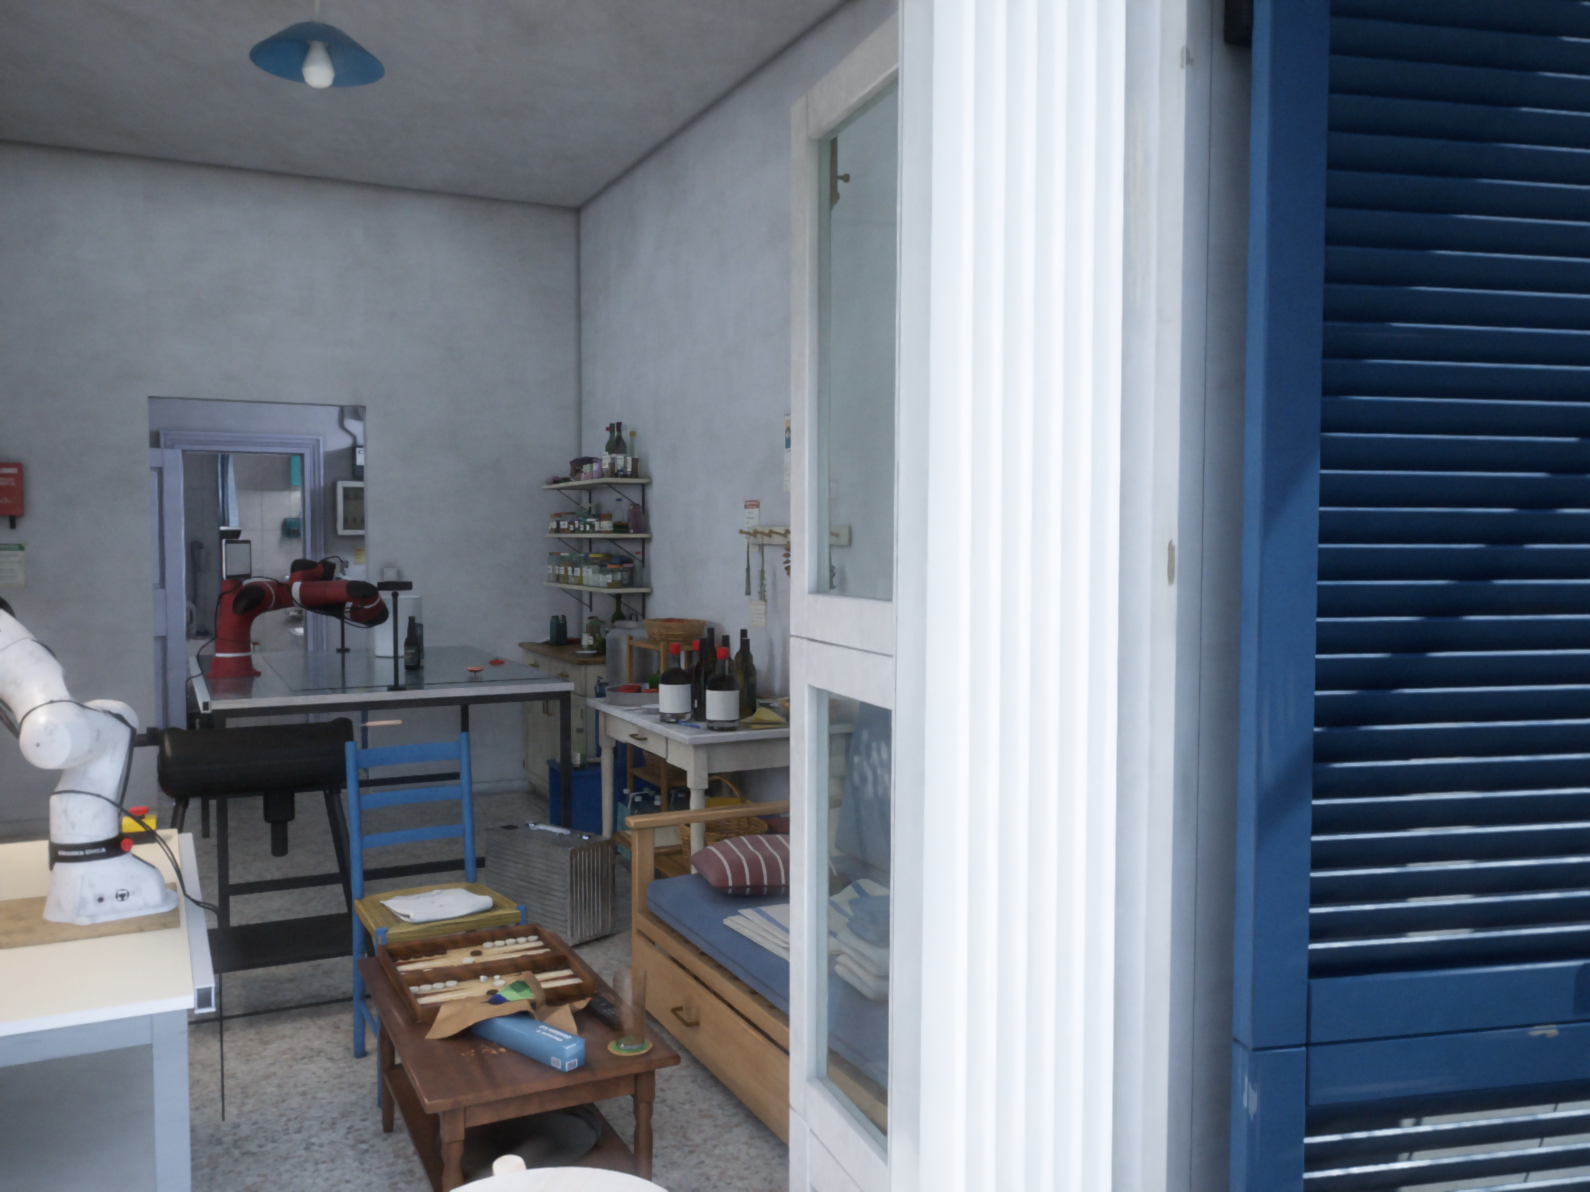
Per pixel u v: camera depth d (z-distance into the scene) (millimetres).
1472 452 1209
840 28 4508
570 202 7144
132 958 2147
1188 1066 1248
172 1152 1984
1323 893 1209
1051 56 1199
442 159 6334
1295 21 1139
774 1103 3014
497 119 5725
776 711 4802
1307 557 1169
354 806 3547
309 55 2423
